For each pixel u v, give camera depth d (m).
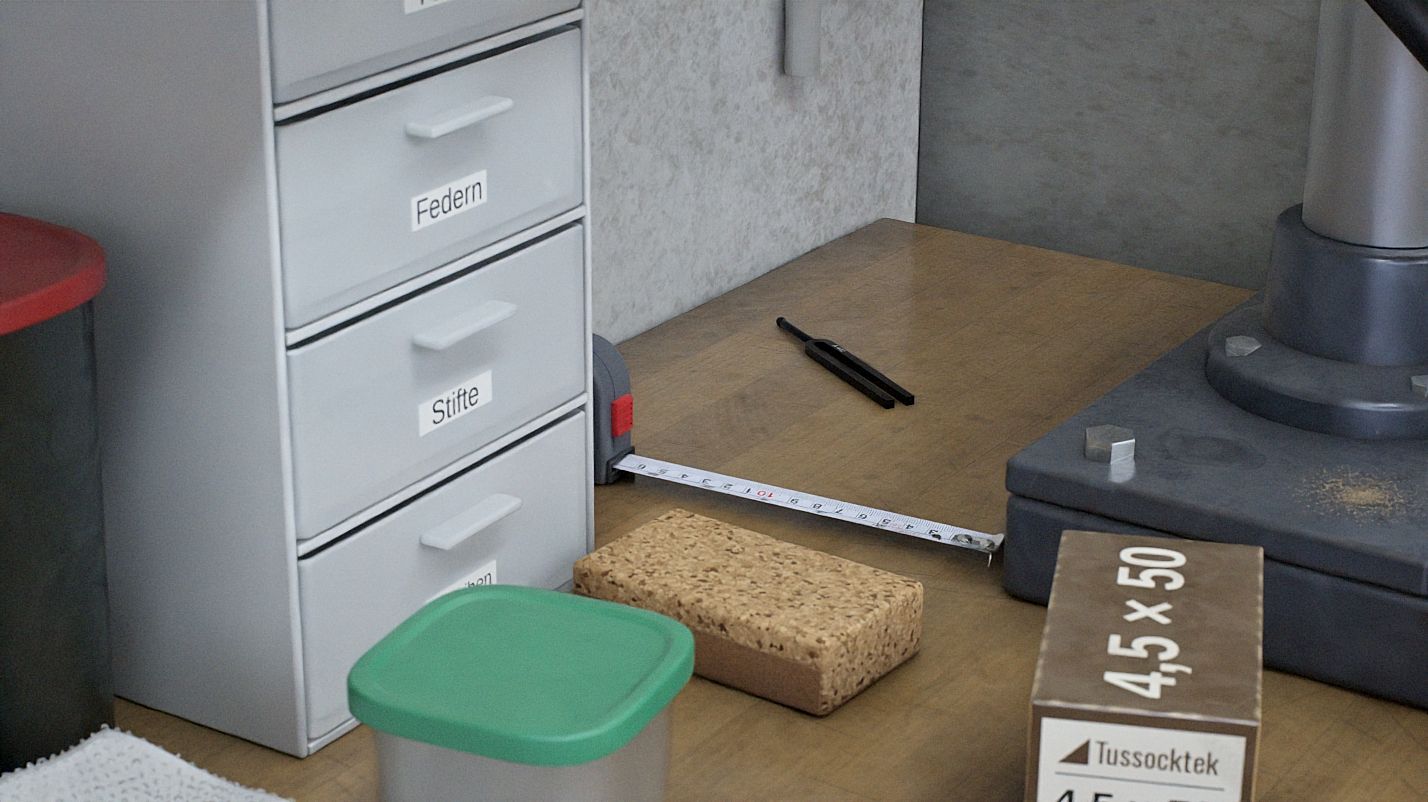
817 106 1.347
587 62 0.919
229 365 0.819
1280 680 0.916
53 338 0.768
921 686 0.910
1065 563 0.804
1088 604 0.777
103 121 0.816
